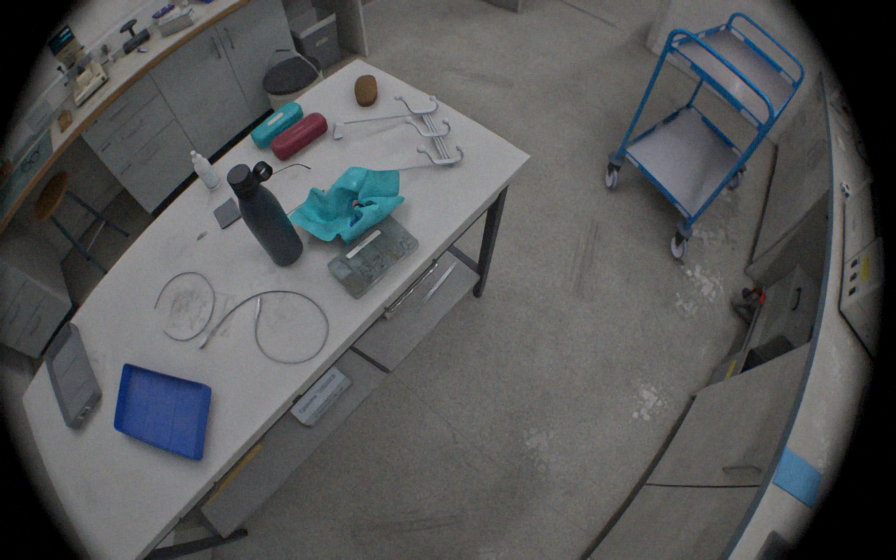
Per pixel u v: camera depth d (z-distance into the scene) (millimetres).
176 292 844
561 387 1616
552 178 2055
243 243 892
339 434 1555
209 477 671
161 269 870
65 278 1884
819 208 1161
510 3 2746
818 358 719
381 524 1398
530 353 1681
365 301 828
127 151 1549
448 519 1405
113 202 2114
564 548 1324
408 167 931
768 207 1832
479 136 1007
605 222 1941
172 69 1481
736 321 1695
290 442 1330
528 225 1937
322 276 853
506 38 2619
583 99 2330
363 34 2357
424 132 1015
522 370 1653
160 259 883
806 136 1547
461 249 1889
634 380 1610
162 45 1378
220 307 827
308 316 816
